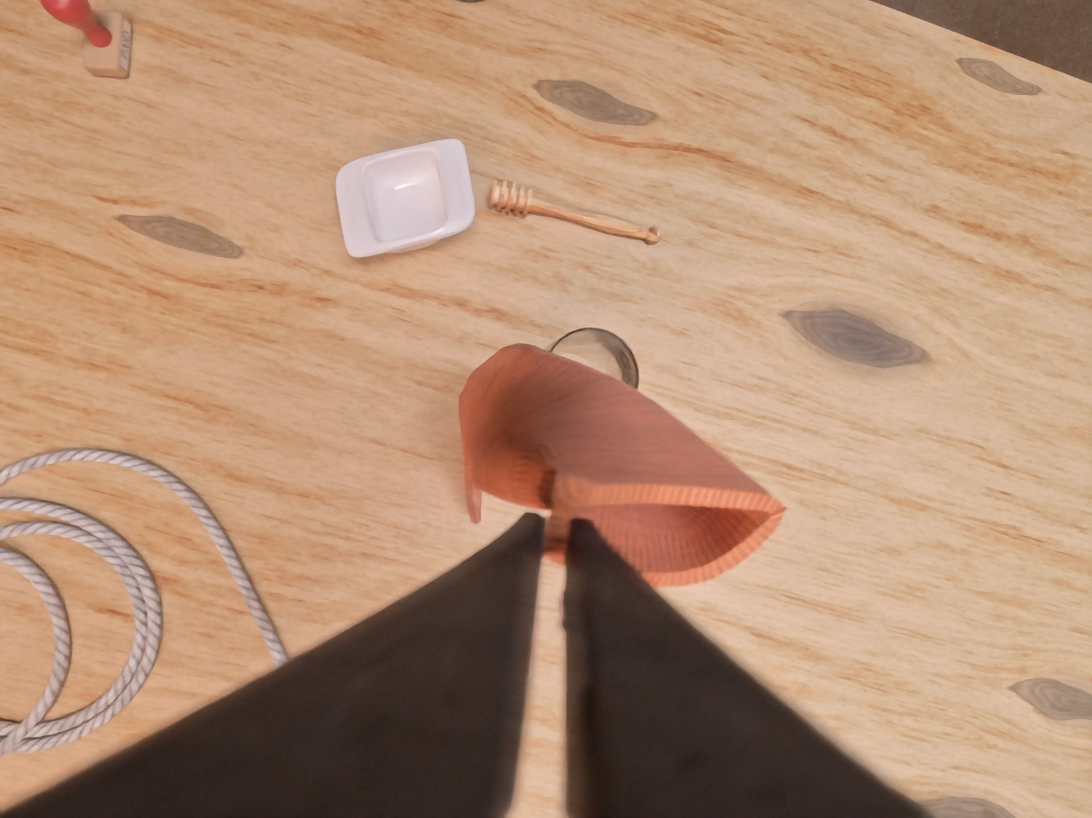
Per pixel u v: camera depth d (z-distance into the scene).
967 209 0.569
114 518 0.473
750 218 0.544
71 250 0.479
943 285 0.562
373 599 0.491
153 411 0.480
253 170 0.497
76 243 0.479
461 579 0.077
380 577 0.493
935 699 0.541
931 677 0.542
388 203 0.495
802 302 0.546
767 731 0.051
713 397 0.532
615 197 0.531
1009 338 0.567
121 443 0.476
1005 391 0.564
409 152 0.463
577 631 0.068
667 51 0.543
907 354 0.555
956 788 0.540
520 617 0.068
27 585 0.463
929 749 0.539
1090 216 0.583
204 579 0.478
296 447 0.490
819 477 0.539
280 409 0.491
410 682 0.052
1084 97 0.589
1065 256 0.578
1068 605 0.561
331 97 0.507
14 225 0.475
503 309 0.515
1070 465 0.568
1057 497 0.565
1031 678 0.553
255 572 0.482
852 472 0.543
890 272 0.557
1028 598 0.556
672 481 0.121
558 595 0.508
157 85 0.492
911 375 0.554
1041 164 0.580
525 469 0.133
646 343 0.528
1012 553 0.557
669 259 0.534
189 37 0.497
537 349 0.306
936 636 0.545
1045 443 0.566
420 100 0.516
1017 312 0.570
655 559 0.132
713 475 0.132
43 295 0.475
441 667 0.055
